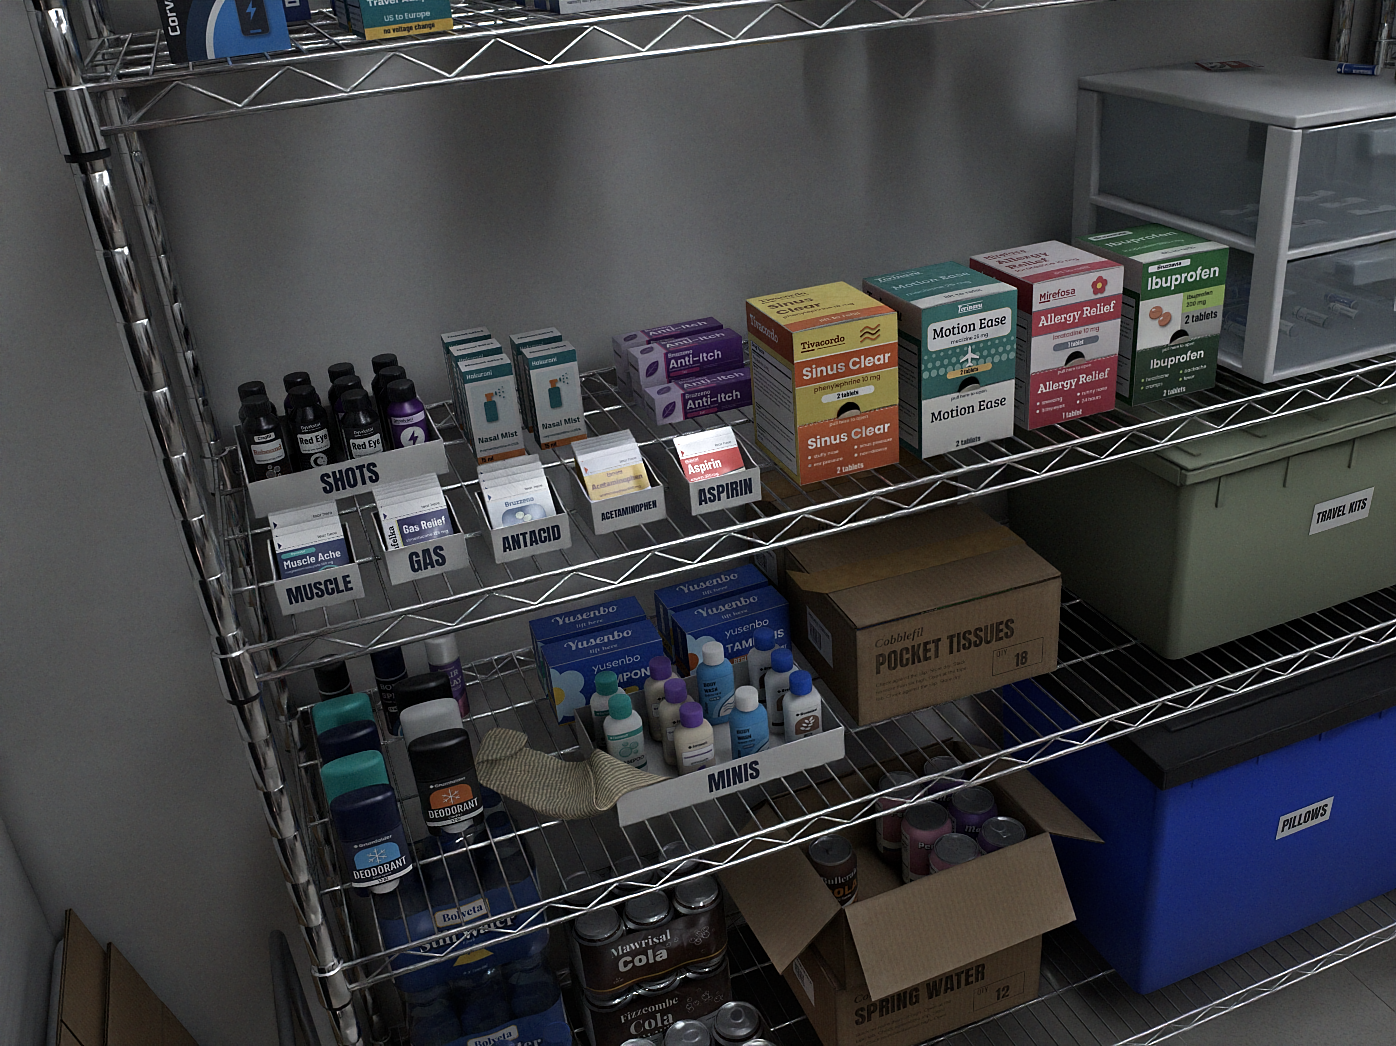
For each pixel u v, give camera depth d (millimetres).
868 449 1161
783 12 1392
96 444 1313
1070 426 1467
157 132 1217
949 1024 1667
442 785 1251
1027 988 1693
